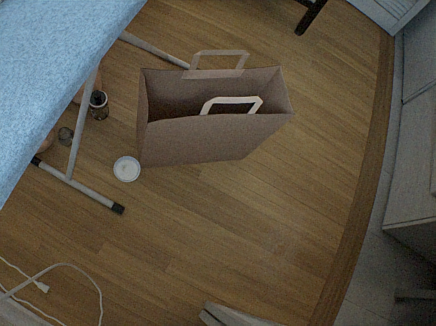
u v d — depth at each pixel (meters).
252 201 1.067
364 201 1.089
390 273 1.009
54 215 1.018
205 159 1.053
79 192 1.044
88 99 0.814
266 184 1.087
